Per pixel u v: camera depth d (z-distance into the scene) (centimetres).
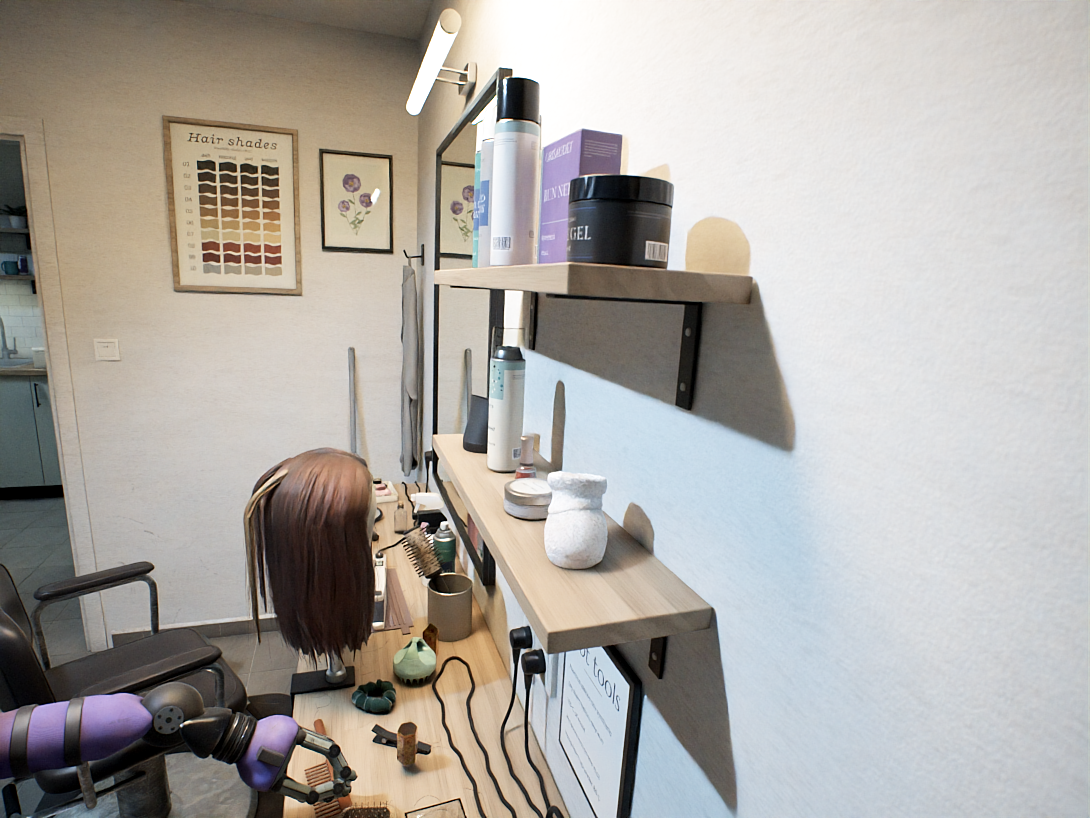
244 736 76.2
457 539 173.8
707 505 53.0
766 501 45.5
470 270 71.7
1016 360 27.8
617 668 68.9
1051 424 26.5
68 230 210.0
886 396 34.9
